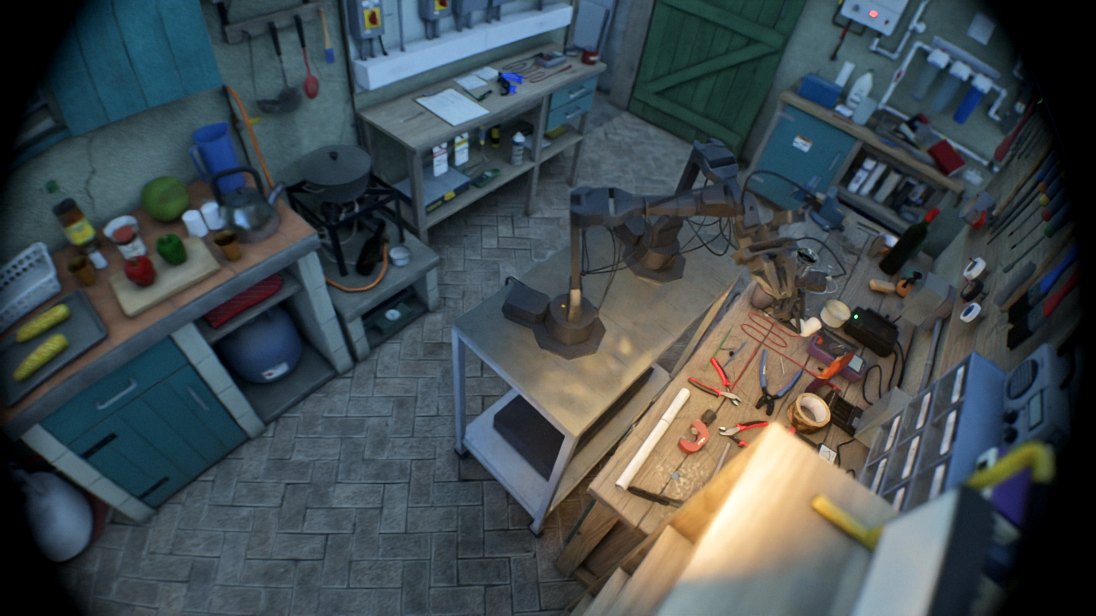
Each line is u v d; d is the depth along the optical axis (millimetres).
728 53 3300
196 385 1559
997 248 1155
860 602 368
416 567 1742
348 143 2165
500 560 1793
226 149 1541
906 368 1438
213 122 1630
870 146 2791
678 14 3390
